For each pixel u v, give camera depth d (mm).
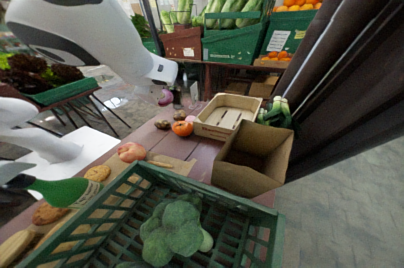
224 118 641
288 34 1289
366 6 332
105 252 286
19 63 881
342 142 319
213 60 1548
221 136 512
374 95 264
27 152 1543
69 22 155
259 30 1178
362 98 292
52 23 164
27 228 332
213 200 349
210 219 327
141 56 238
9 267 275
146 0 1283
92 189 351
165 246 206
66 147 681
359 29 374
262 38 1438
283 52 1310
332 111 440
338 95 449
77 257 290
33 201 1132
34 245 307
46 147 609
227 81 2757
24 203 1122
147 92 332
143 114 2068
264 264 183
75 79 1112
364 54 388
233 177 310
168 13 1396
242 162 460
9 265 282
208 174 430
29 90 901
